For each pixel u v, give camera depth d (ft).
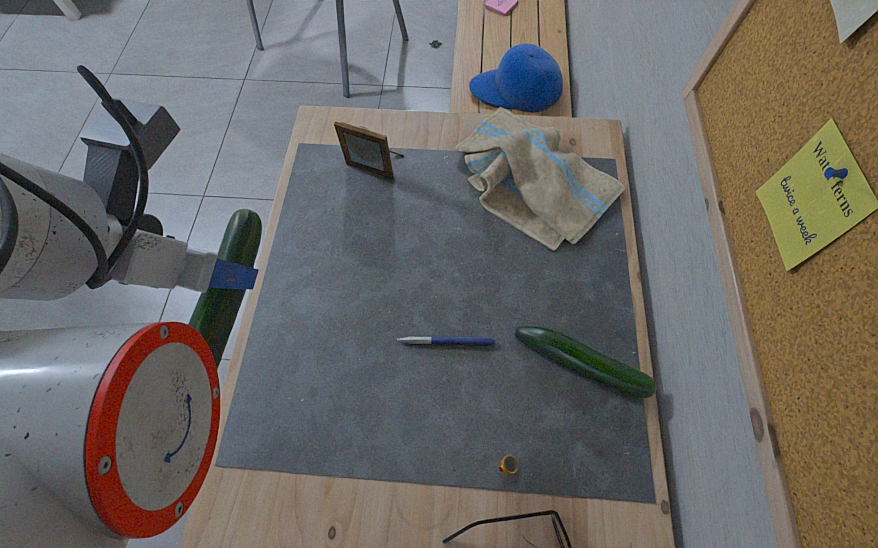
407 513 1.827
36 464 0.443
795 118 1.285
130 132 0.869
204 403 0.654
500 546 1.773
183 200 5.403
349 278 2.270
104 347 0.504
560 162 2.371
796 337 1.231
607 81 3.165
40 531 0.427
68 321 4.771
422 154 2.597
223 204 5.369
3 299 4.891
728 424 1.562
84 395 0.462
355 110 2.754
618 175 2.518
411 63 6.325
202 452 0.641
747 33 1.534
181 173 5.574
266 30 6.665
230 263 1.263
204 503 1.854
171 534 3.919
